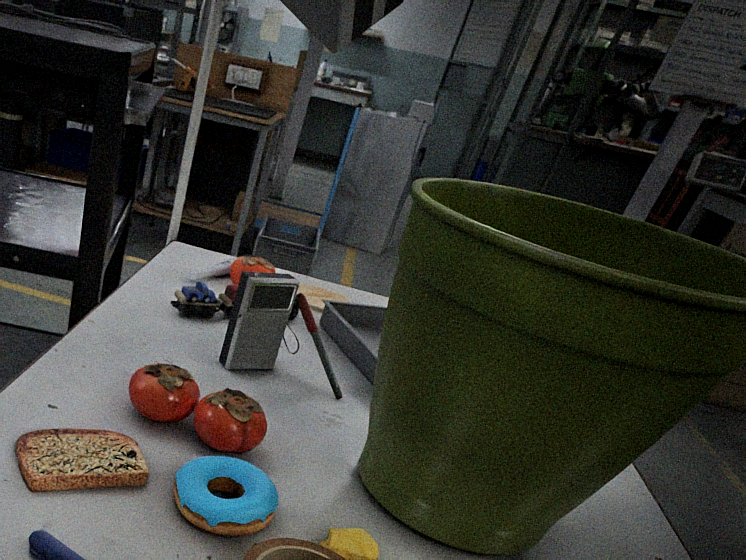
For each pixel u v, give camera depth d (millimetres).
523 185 5230
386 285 4057
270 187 5979
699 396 504
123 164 1906
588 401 493
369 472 678
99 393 766
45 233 1520
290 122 5279
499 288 482
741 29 3532
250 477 618
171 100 3322
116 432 680
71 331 892
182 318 999
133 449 661
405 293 571
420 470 605
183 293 994
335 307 1066
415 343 562
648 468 2603
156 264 1189
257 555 504
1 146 3911
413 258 553
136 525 584
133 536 571
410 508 634
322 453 743
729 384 3262
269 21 7320
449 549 635
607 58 4697
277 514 634
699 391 496
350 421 818
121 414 736
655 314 443
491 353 507
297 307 1062
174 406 706
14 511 571
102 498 607
